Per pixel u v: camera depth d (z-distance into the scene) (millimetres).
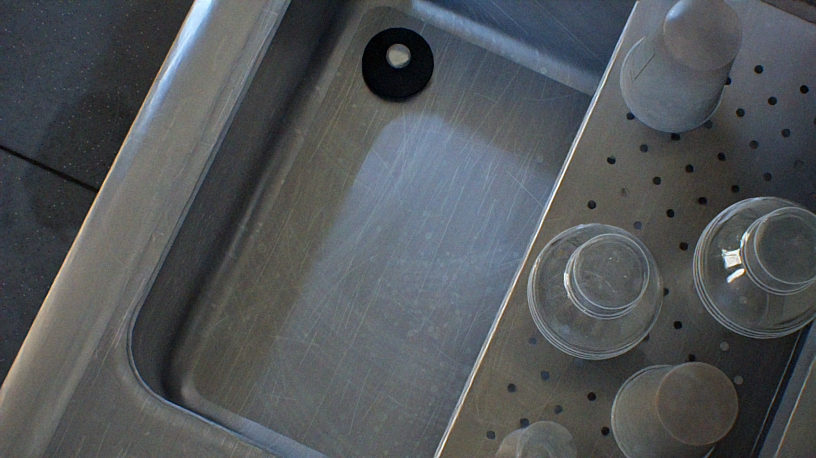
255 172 1432
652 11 1261
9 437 1182
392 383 1422
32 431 1186
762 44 1258
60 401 1196
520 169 1461
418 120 1467
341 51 1476
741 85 1251
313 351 1426
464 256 1445
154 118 1229
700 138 1243
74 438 1194
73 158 2041
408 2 1485
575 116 1471
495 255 1445
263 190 1448
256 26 1255
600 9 1344
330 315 1432
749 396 1207
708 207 1233
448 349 1429
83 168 2039
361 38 1480
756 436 1202
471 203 1454
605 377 1207
